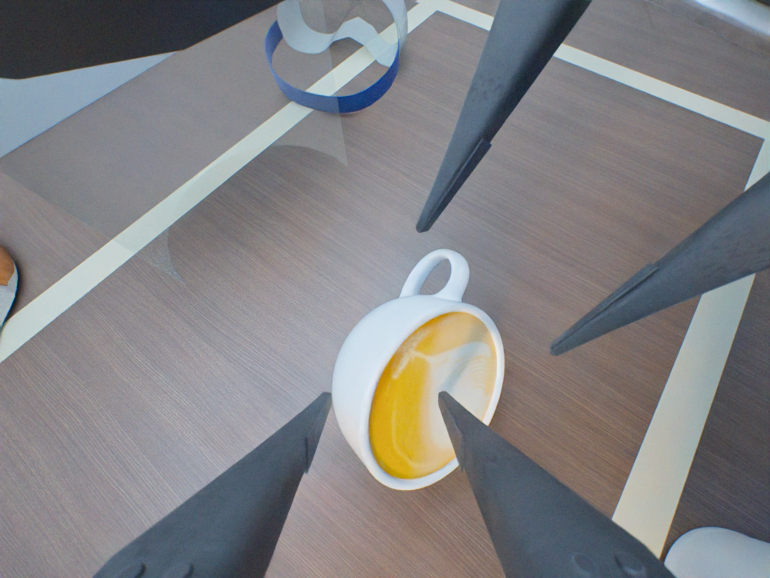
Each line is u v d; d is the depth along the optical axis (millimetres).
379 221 310
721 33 98
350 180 332
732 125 358
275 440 112
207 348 260
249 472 92
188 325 268
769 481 217
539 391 243
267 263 292
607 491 216
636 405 238
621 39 428
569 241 298
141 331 267
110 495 218
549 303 272
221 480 88
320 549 205
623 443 228
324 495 217
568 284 280
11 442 233
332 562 202
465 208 315
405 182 330
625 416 235
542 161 339
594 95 382
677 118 364
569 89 387
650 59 409
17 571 202
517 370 250
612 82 391
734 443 227
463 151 139
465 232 303
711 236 101
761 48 94
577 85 390
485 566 200
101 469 225
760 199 93
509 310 270
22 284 286
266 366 253
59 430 236
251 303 276
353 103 361
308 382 248
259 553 74
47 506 216
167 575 58
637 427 232
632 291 117
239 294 279
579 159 340
